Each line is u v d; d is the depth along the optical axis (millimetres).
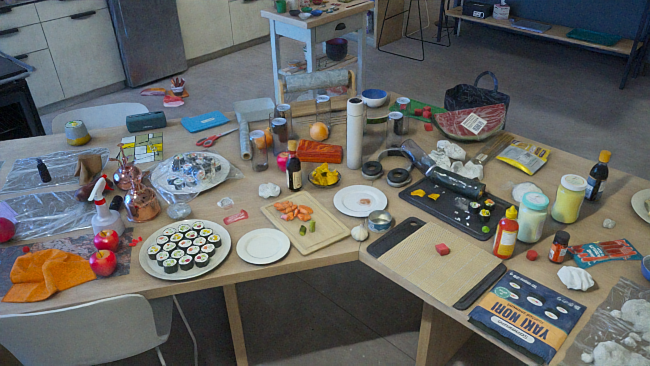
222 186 1923
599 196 1765
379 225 1657
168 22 4554
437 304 1444
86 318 1405
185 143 2205
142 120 2279
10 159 2127
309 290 2504
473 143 2148
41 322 1373
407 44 5451
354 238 1641
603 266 1521
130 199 1715
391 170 1912
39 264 1566
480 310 1378
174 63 4755
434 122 2115
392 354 2182
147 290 1487
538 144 2129
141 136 2267
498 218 1709
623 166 3367
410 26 5970
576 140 3666
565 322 1337
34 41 3898
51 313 1350
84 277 1529
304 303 2434
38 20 3862
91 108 2403
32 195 1901
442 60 5038
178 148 2170
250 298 2469
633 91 4340
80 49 4167
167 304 1834
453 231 1673
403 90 4460
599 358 1224
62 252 1574
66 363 1549
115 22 4237
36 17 3845
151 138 2249
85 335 1463
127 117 2282
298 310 2399
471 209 1726
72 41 4098
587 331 1323
